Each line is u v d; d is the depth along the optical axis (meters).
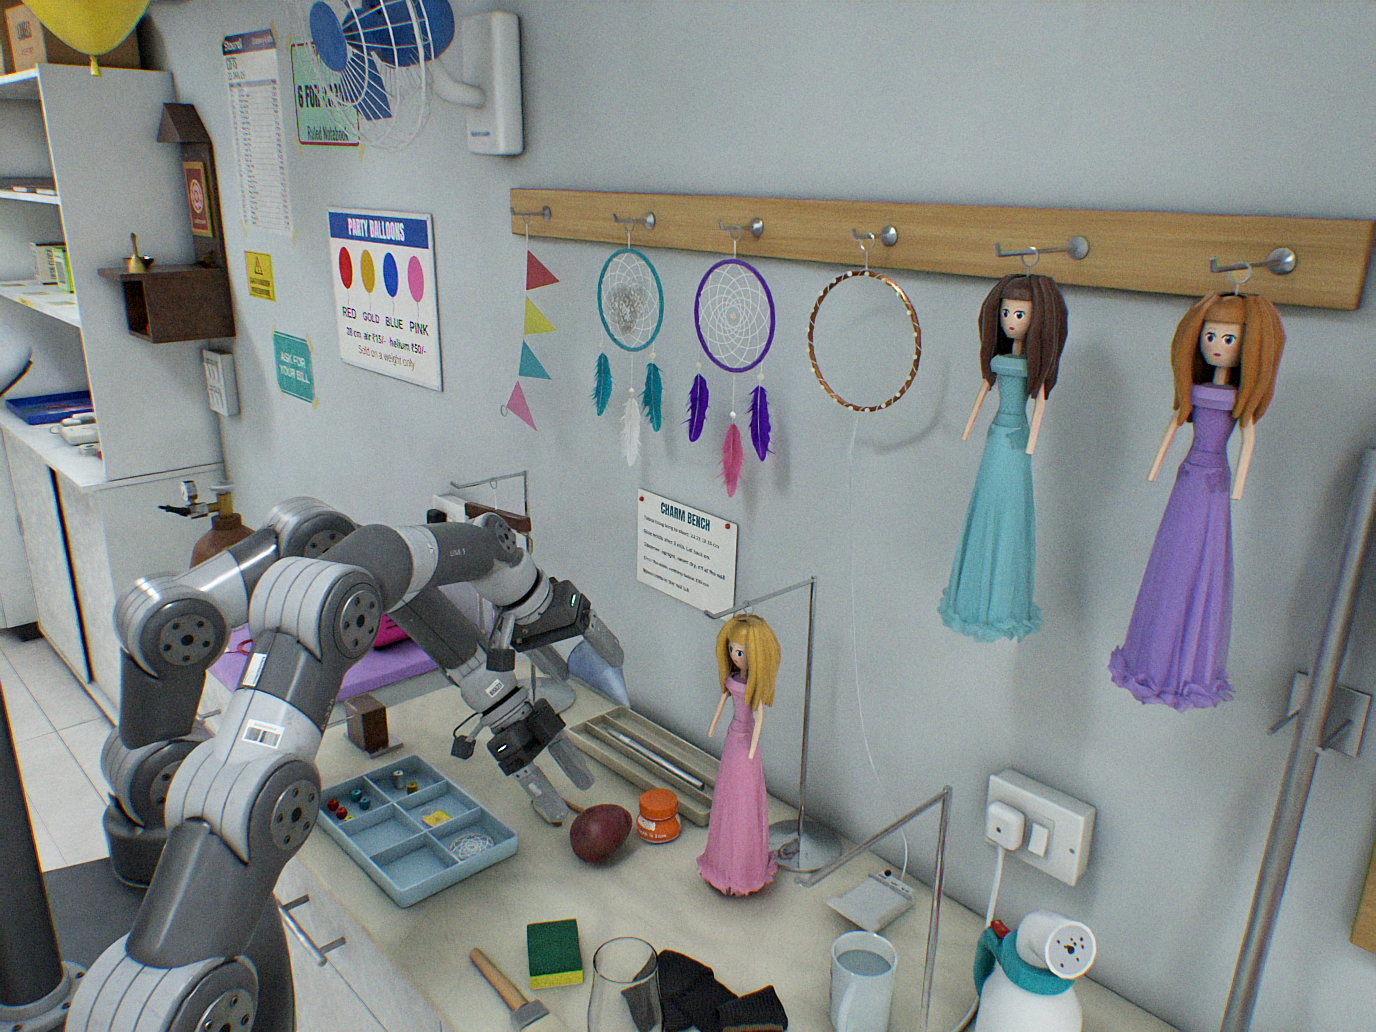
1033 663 1.139
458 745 1.359
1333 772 0.933
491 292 1.773
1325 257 0.842
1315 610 0.917
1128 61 0.938
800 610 1.385
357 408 2.247
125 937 0.792
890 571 1.259
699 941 1.213
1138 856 1.093
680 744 1.604
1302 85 0.843
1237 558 0.957
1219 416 0.832
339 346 2.236
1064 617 1.099
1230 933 1.036
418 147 1.849
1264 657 0.957
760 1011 1.086
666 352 1.476
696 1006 1.107
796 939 1.218
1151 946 1.103
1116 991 1.147
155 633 1.028
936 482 1.184
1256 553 0.943
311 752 0.858
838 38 1.158
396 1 1.325
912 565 1.233
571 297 1.612
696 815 1.423
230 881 0.790
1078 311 1.020
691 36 1.318
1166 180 0.935
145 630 1.024
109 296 2.658
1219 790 1.014
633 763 1.569
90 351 2.659
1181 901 1.068
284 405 2.543
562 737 1.372
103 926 1.029
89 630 3.307
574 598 1.207
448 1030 1.147
